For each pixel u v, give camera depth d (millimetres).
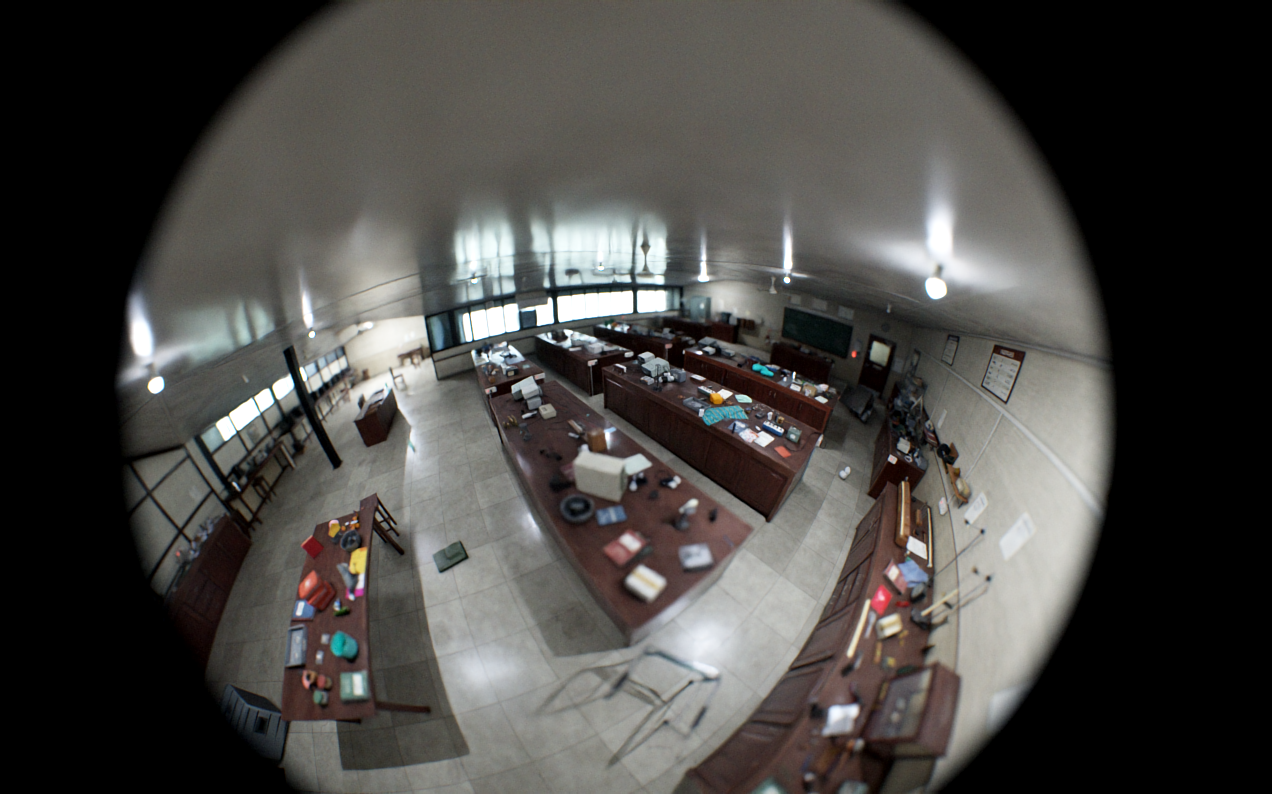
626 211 1058
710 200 774
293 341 1898
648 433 4441
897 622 529
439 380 7590
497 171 454
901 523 1162
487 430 4759
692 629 1649
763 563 2160
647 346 7416
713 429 3155
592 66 131
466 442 4376
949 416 1353
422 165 287
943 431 1442
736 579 2061
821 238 845
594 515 1984
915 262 486
